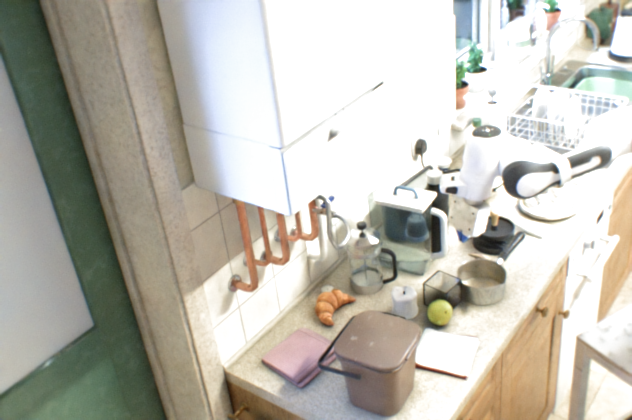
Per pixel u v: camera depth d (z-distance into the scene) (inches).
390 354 65.17
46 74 59.79
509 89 117.24
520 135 112.54
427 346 75.36
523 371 87.46
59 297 66.94
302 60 56.08
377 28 63.64
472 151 69.28
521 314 78.49
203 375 73.80
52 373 67.57
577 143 110.32
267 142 57.45
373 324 68.88
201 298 70.27
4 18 55.75
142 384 77.72
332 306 81.29
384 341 66.71
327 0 56.86
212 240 70.12
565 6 138.13
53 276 65.85
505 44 121.47
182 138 64.14
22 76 58.10
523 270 84.98
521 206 95.21
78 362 69.80
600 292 112.36
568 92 125.87
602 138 67.06
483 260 83.37
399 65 91.15
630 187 112.04
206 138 61.84
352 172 88.05
